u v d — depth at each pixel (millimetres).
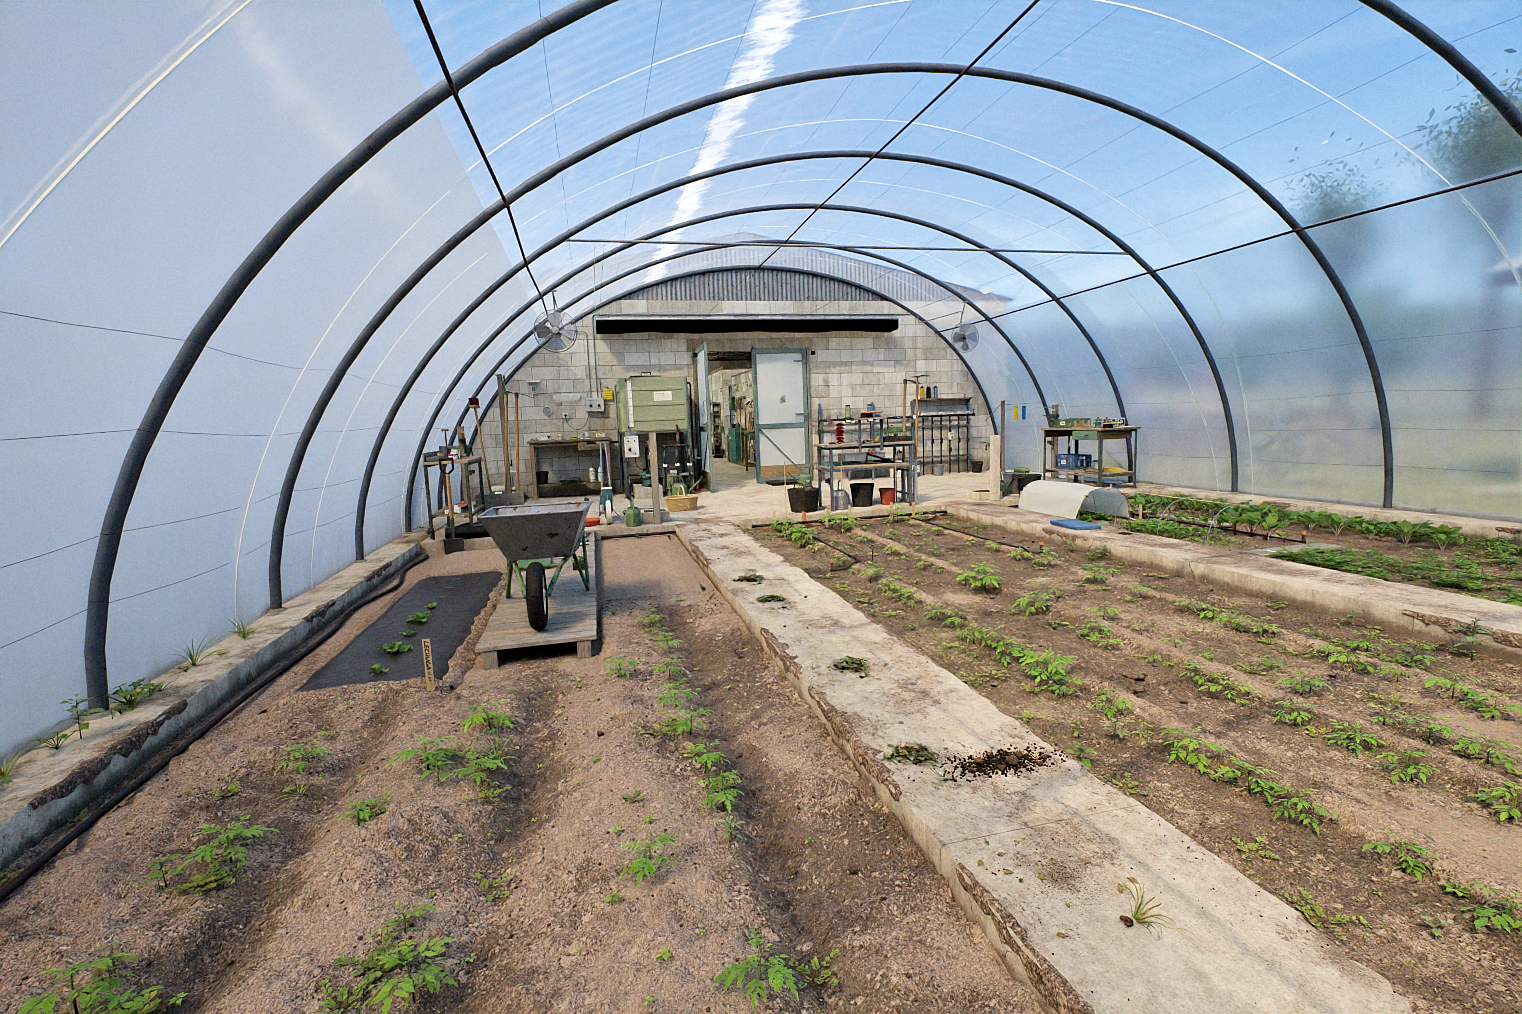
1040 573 4974
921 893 1682
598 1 2869
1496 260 4986
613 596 4752
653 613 4332
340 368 4175
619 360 10749
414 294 4512
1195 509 7630
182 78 1824
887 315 11744
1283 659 3015
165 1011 1477
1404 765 2162
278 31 1953
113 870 1901
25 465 2173
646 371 10869
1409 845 1764
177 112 1895
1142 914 1431
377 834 1958
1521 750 2281
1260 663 3111
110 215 1951
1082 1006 1242
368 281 3741
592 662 3486
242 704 3102
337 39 2155
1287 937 1385
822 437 11702
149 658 3077
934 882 1704
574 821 2053
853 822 1957
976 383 12289
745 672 3252
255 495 3820
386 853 1893
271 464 3901
